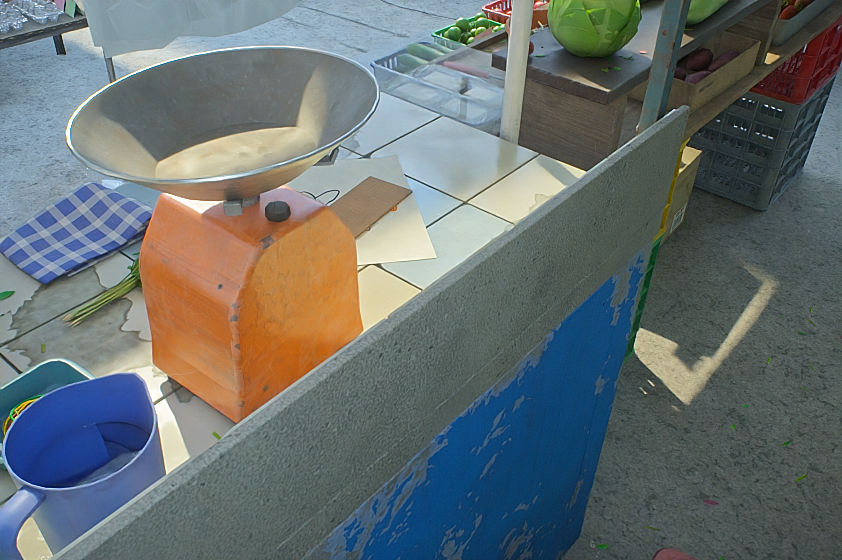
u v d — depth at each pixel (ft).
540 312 3.159
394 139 4.295
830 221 8.671
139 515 1.783
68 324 3.033
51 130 9.837
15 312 3.080
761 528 5.504
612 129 4.724
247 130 2.571
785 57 6.761
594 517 5.541
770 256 8.111
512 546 4.223
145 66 11.458
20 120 10.027
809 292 7.650
